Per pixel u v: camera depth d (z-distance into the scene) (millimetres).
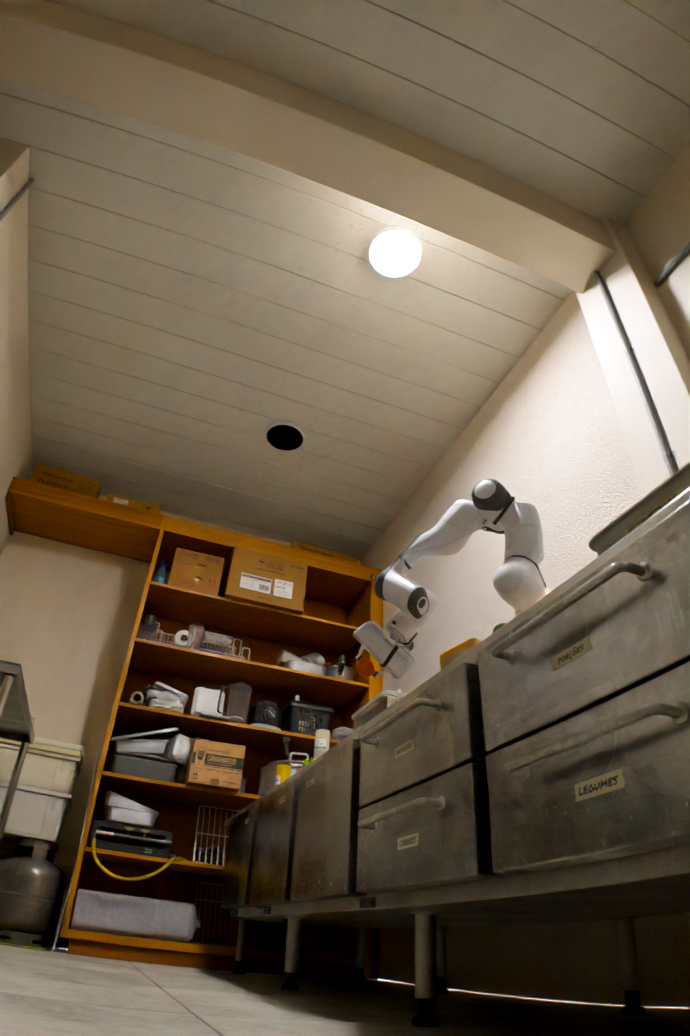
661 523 765
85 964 2147
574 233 2440
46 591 3974
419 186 2333
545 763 858
